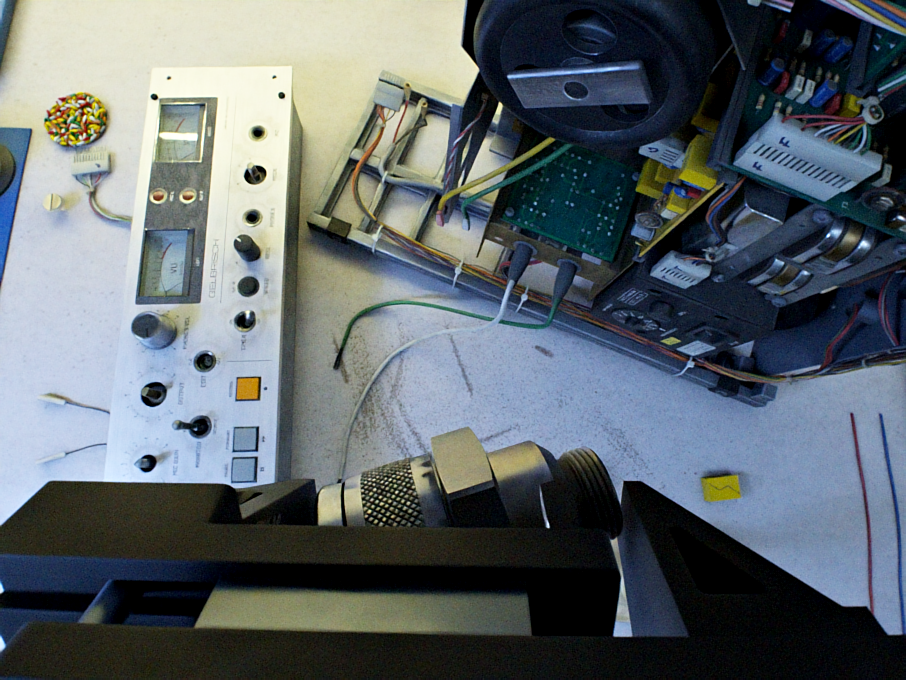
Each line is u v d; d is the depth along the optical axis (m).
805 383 0.482
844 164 0.200
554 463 0.123
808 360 0.384
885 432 0.477
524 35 0.206
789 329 0.422
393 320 0.474
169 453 0.372
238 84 0.448
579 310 0.456
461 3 0.542
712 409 0.473
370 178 0.499
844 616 0.091
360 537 0.076
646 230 0.308
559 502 0.117
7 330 0.455
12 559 0.074
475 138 0.371
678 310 0.357
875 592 0.449
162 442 0.374
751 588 0.100
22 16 0.514
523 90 0.224
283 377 0.413
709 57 0.190
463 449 0.124
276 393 0.386
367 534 0.077
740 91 0.230
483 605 0.068
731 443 0.468
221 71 0.450
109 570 0.074
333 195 0.487
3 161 0.478
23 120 0.493
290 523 0.114
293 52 0.521
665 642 0.060
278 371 0.390
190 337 0.393
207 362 0.386
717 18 0.190
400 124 0.483
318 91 0.514
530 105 0.231
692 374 0.460
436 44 0.531
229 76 0.449
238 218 0.418
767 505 0.459
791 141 0.200
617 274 0.364
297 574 0.073
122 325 0.393
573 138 0.248
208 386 0.385
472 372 0.469
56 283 0.465
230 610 0.068
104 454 0.439
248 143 0.434
